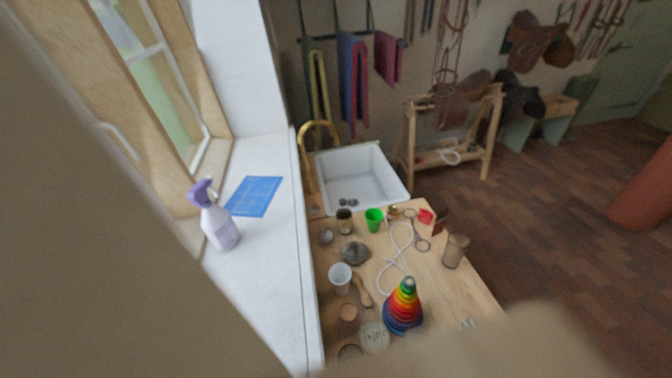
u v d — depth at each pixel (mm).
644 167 1897
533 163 2838
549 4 2297
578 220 2166
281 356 528
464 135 3071
